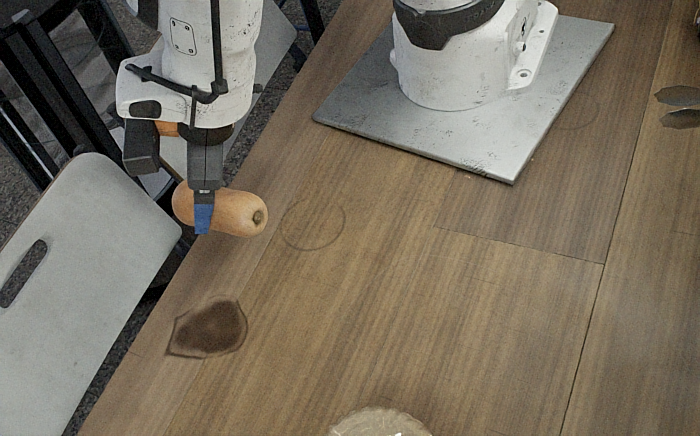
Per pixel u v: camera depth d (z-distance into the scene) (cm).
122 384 77.7
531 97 83.9
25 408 92.0
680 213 69.5
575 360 63.7
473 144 82.1
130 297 104.6
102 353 100.7
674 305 64.0
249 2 58.3
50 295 96.6
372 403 67.2
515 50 84.5
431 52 82.7
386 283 75.1
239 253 84.3
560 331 65.9
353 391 68.6
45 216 97.2
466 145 82.3
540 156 79.3
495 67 82.6
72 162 100.3
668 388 59.8
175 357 77.7
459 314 70.2
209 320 79.4
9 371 91.3
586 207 73.3
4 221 256.1
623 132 77.8
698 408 58.0
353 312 74.2
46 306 96.0
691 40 83.0
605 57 85.6
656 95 65.3
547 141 80.3
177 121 67.2
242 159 236.7
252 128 245.1
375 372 69.1
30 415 92.3
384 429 65.3
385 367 69.1
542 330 66.5
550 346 65.3
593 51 85.4
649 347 62.4
